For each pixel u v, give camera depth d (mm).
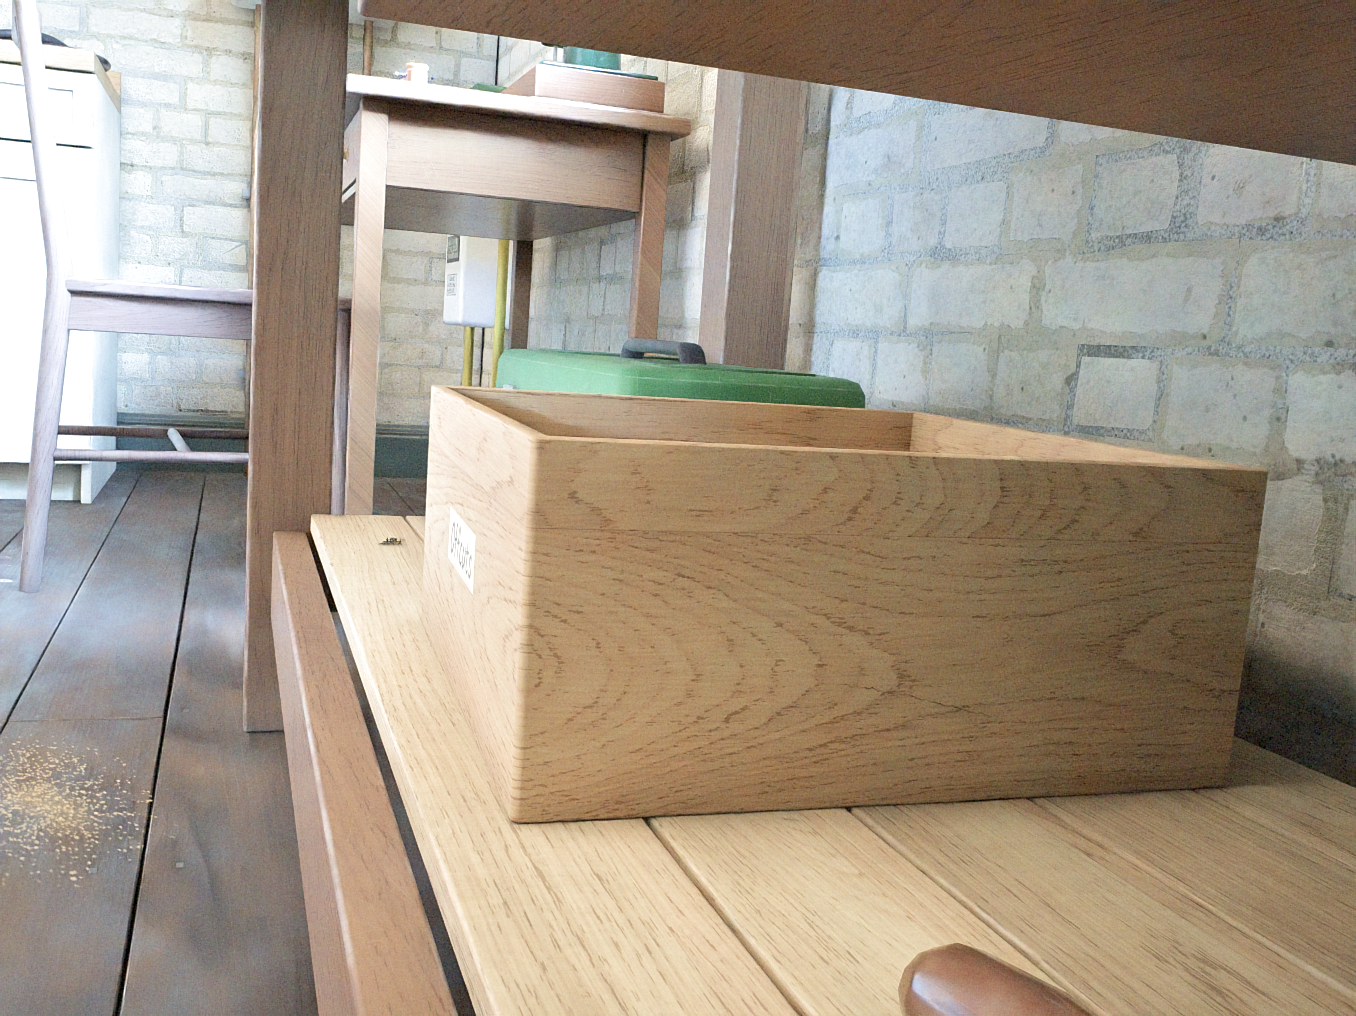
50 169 1744
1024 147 1098
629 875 477
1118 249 979
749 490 526
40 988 786
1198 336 893
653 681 526
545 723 514
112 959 827
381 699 675
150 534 2334
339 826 548
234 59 3134
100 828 1030
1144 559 590
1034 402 1074
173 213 3143
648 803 533
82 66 2478
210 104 3130
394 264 3335
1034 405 1073
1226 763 623
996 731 580
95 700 1354
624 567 514
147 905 904
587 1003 384
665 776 534
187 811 1078
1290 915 482
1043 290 1066
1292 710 806
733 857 501
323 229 1236
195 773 1166
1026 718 583
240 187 3185
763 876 485
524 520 505
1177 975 428
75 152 2508
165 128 3105
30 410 2558
